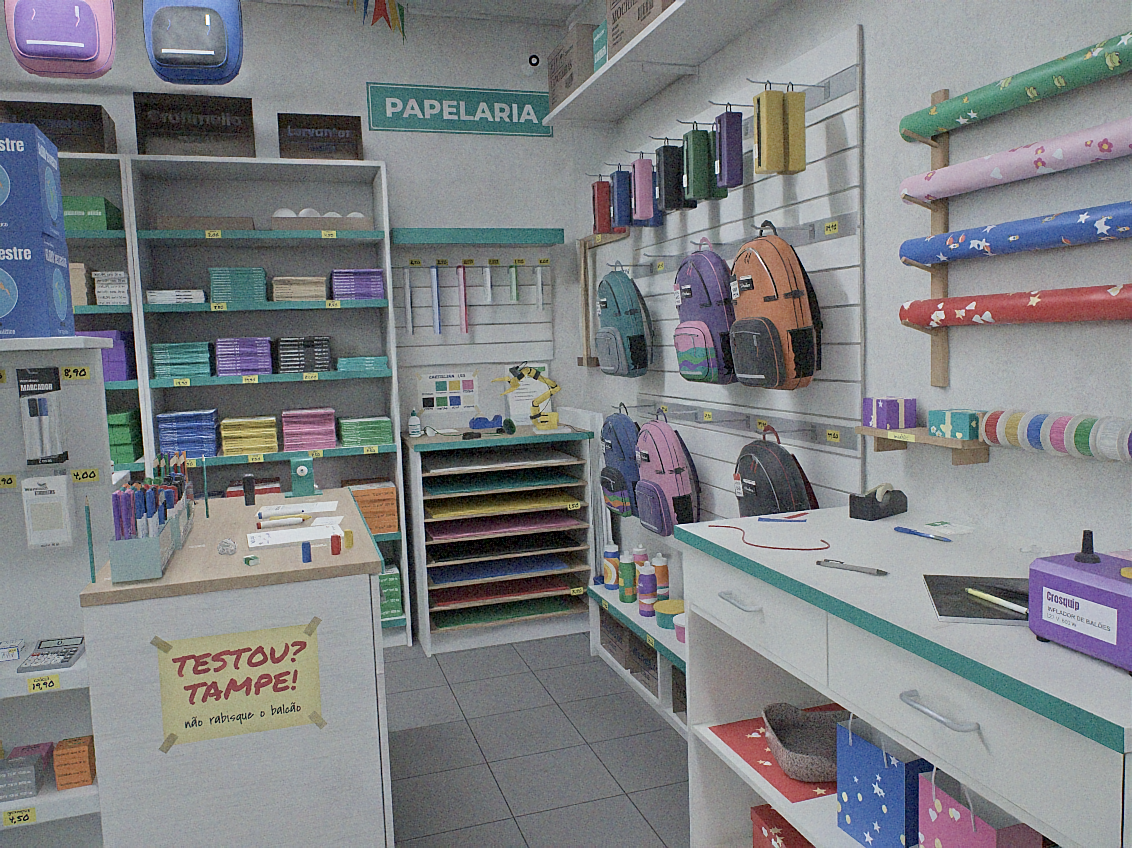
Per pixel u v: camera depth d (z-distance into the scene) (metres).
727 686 2.072
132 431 3.510
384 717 1.824
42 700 2.041
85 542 2.043
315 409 3.792
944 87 1.930
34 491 1.864
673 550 3.486
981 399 1.885
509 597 3.840
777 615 1.641
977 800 1.385
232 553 1.881
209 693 1.708
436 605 3.763
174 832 1.709
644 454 3.090
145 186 3.721
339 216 3.785
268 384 3.965
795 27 2.455
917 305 1.950
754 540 1.836
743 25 2.646
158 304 3.444
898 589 1.456
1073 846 1.036
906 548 1.723
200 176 3.746
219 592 1.701
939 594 1.390
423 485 3.919
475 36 4.144
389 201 4.080
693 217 3.083
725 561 1.781
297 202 3.942
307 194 3.953
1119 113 1.536
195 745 1.709
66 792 1.819
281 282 3.606
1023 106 1.731
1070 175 1.639
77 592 2.046
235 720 1.728
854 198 2.220
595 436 3.922
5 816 1.751
